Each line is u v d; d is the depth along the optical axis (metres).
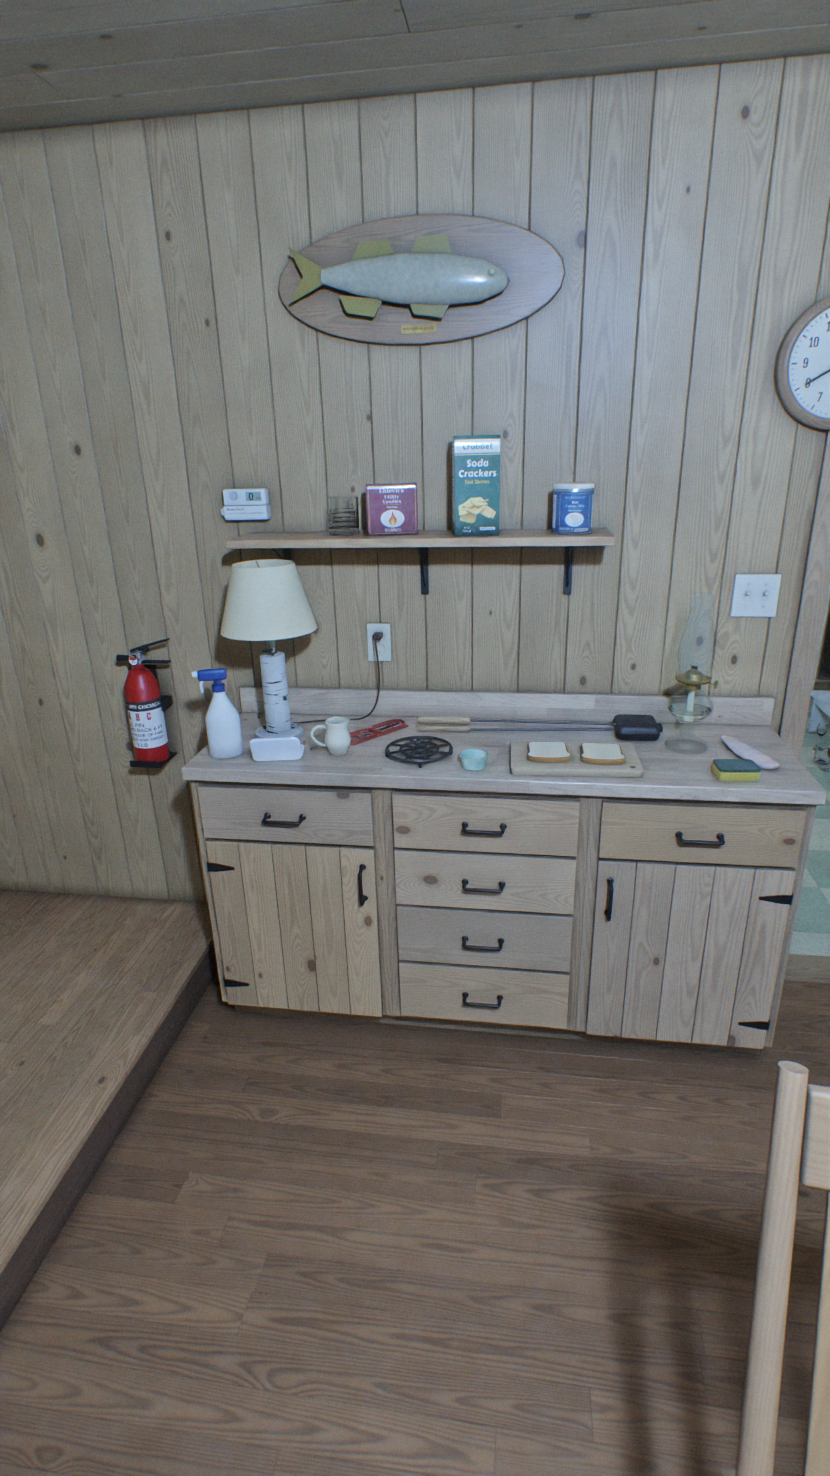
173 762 2.483
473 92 1.728
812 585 1.986
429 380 1.956
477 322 1.873
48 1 1.354
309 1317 1.521
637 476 1.967
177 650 2.336
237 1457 1.312
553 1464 1.292
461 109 1.740
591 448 1.959
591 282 1.826
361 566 2.158
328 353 1.968
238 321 1.972
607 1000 2.031
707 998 1.983
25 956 2.405
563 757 1.874
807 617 2.017
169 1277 1.602
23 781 2.597
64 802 2.604
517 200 1.788
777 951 1.903
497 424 1.970
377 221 1.827
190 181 1.872
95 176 1.898
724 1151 1.851
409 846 1.947
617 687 2.176
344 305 1.873
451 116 1.748
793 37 1.543
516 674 2.206
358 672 2.275
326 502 2.107
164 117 1.831
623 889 1.902
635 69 1.657
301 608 1.973
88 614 2.335
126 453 2.138
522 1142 1.890
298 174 1.833
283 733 2.112
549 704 2.203
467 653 2.205
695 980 1.968
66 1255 1.652
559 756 1.880
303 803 1.947
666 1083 2.052
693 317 1.821
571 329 1.868
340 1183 1.797
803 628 2.029
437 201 1.812
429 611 2.176
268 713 2.101
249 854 2.028
